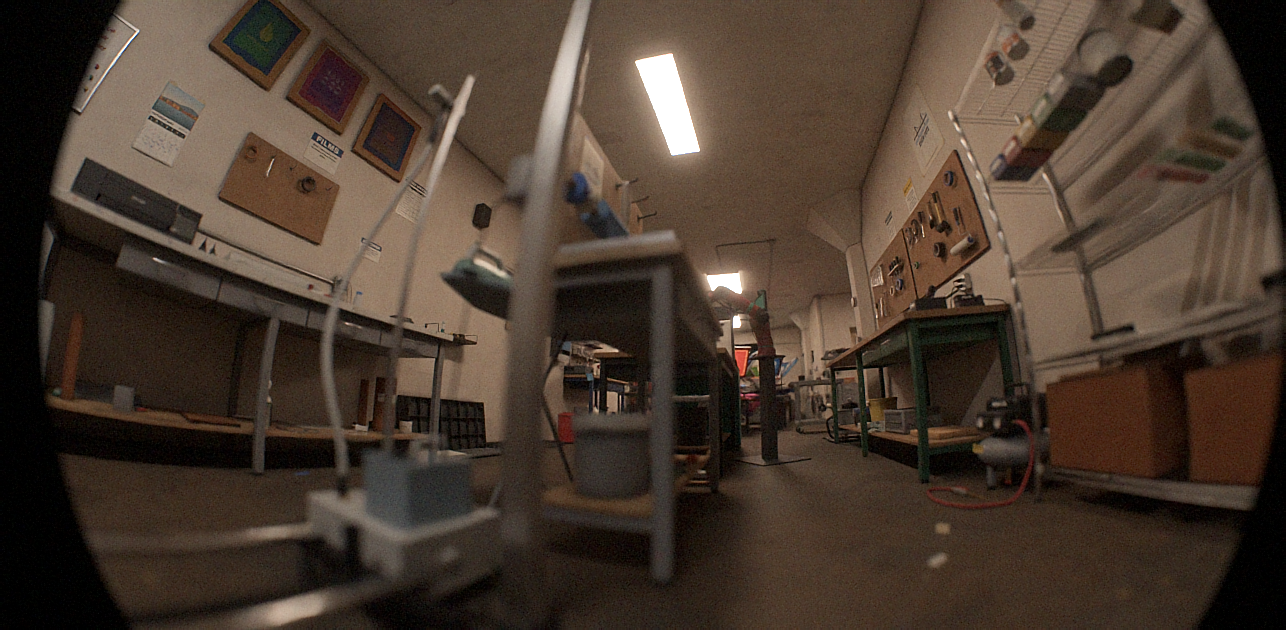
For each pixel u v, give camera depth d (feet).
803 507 4.562
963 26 4.518
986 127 4.872
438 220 9.791
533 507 1.916
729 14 6.710
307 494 3.152
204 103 3.055
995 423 3.762
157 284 2.110
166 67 2.086
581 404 18.222
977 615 1.340
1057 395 2.687
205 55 2.759
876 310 12.322
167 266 2.104
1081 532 1.688
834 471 6.924
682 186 13.713
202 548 0.780
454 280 3.635
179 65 2.322
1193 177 1.106
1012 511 2.714
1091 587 1.025
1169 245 1.698
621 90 9.062
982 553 2.086
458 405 9.617
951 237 6.838
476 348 11.232
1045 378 4.022
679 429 8.020
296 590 0.929
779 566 2.739
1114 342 1.871
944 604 1.586
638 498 3.114
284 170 5.019
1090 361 2.885
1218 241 1.058
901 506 3.903
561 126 2.587
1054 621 0.955
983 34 4.066
